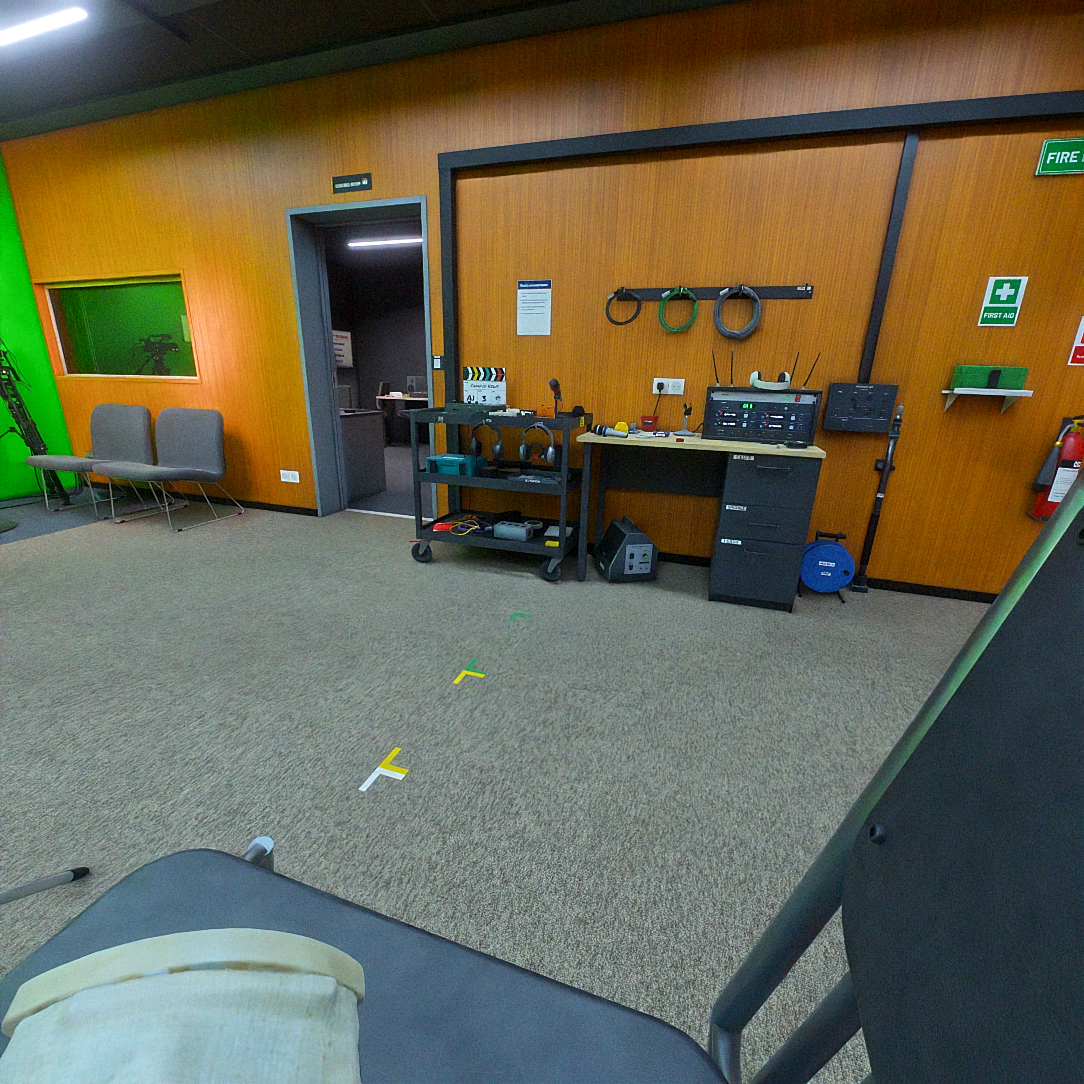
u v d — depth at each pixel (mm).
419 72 2823
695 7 2354
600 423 3083
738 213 2555
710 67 2416
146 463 3974
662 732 1646
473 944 1011
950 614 2558
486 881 1141
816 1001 926
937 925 165
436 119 2868
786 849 1238
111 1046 136
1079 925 122
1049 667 160
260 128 3207
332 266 7493
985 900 151
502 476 2934
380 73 2888
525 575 2917
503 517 3152
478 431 3347
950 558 2705
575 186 2750
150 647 2053
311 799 1347
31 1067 132
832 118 2284
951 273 2360
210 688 1802
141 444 3959
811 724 1701
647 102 2536
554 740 1597
